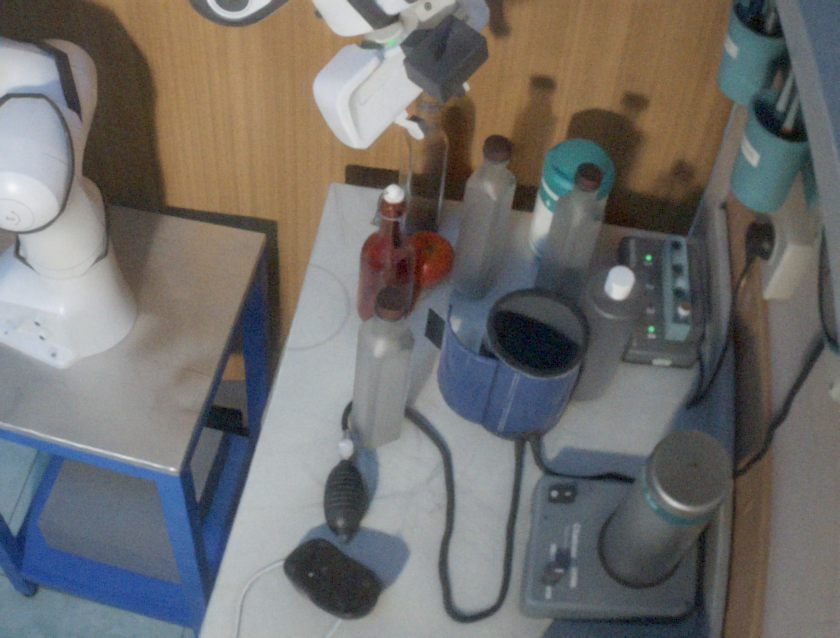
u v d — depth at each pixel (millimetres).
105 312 1316
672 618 852
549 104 1251
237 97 1356
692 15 1099
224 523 1768
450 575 952
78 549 1719
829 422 701
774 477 815
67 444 1259
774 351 905
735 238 1109
